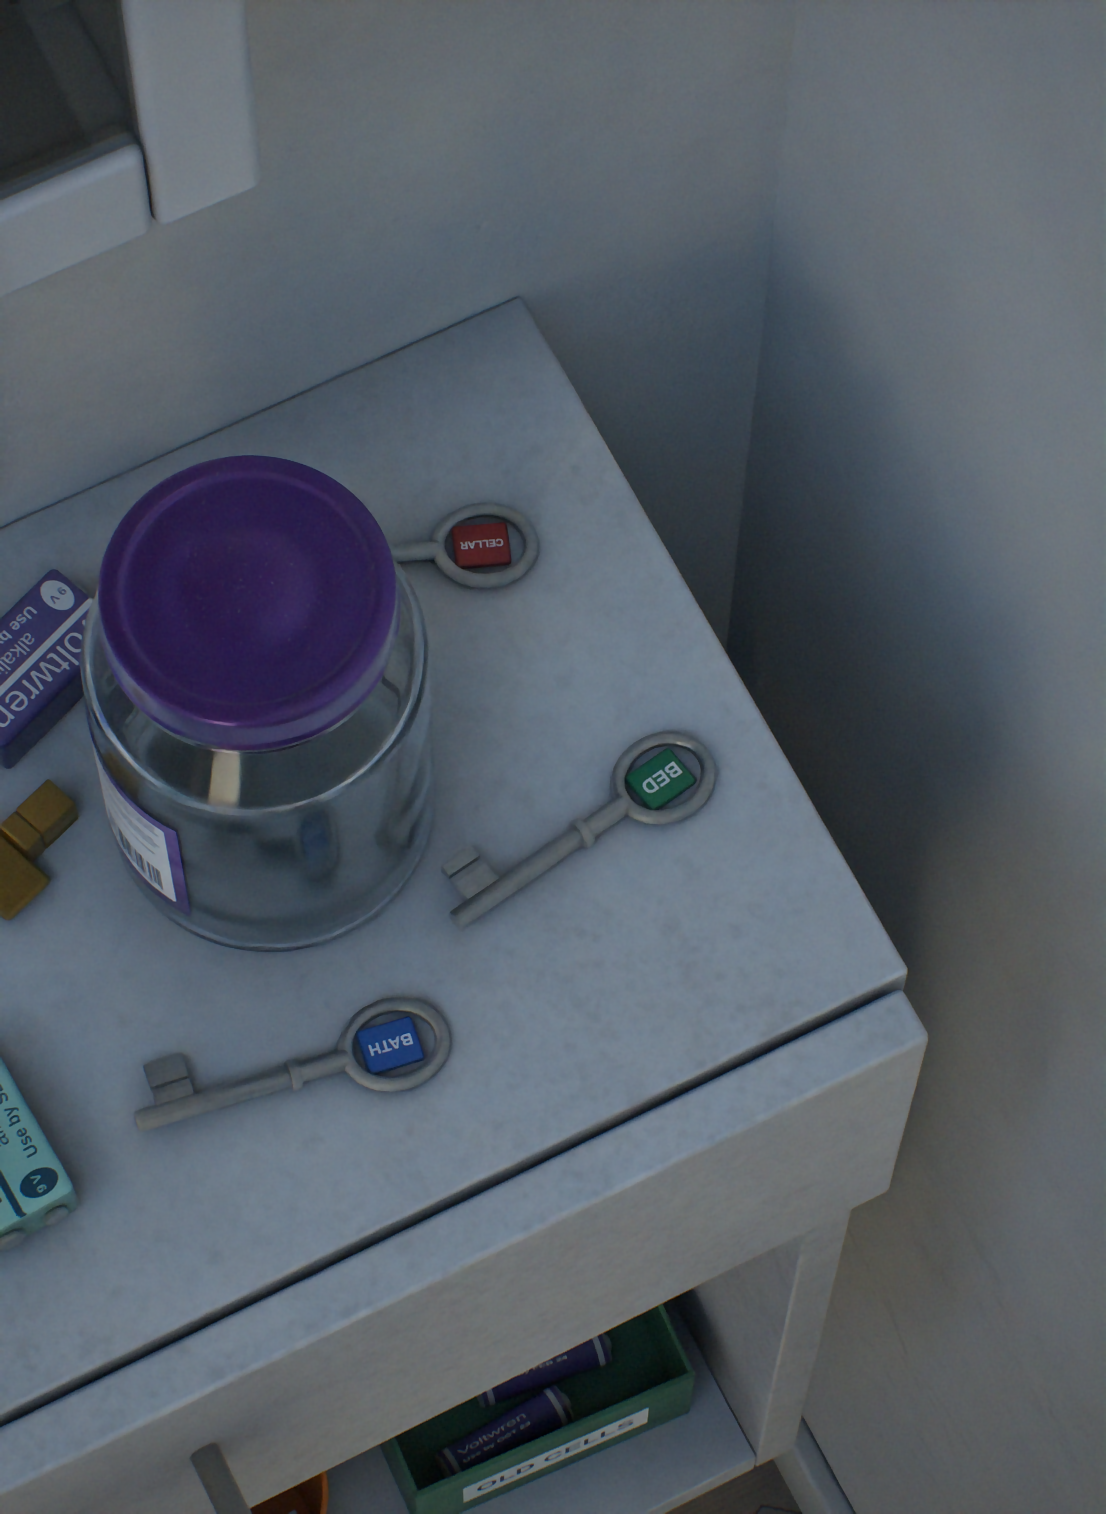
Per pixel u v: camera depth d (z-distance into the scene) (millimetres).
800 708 1480
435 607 1196
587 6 1116
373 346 1218
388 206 1155
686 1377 1550
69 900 1162
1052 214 1060
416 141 1133
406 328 1218
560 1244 1154
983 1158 1513
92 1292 1122
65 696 1171
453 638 1192
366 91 1099
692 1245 1219
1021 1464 1659
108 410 1177
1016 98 1048
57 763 1177
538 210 1196
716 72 1178
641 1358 1602
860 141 1168
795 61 1190
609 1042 1149
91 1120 1139
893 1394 1819
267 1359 1119
